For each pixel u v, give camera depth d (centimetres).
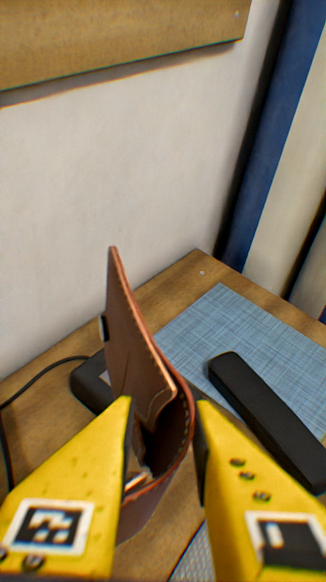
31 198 41.9
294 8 54.8
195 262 73.2
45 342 56.4
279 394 55.6
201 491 12.0
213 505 10.4
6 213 40.5
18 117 36.1
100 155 46.1
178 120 53.5
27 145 38.3
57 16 32.2
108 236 54.9
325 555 7.7
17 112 35.8
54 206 44.8
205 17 44.9
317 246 67.4
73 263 52.3
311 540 8.1
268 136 62.9
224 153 66.9
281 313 66.7
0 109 34.5
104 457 10.8
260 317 65.3
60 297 53.8
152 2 38.5
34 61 32.8
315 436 49.7
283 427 49.7
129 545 41.3
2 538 7.7
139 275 66.4
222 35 48.6
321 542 8.1
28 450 46.8
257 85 63.8
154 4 38.8
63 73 35.3
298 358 60.4
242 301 67.3
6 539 7.7
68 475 9.8
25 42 31.4
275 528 8.4
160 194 59.1
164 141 53.5
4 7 28.9
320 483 45.9
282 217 67.3
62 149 41.7
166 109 50.6
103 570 7.6
